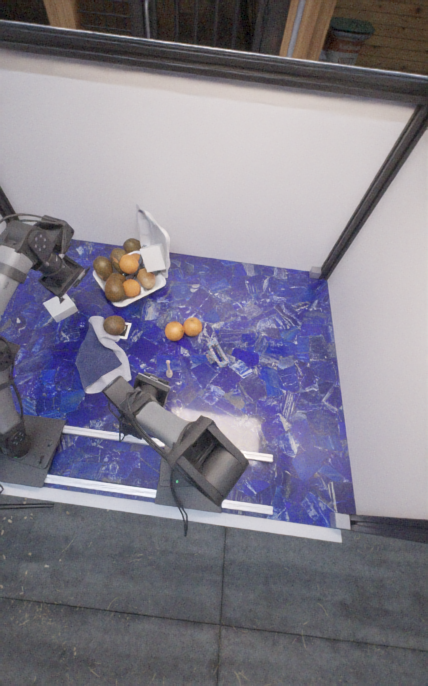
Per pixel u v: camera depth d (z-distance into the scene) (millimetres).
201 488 451
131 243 1194
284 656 1320
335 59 3258
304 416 954
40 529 1496
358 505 819
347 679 1296
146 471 844
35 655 1273
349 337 1000
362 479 817
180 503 786
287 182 951
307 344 1092
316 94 746
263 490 838
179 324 1026
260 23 886
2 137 939
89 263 1223
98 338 990
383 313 826
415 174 769
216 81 748
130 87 781
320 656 1327
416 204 749
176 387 976
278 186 966
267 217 1072
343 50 3190
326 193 967
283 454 891
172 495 795
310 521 807
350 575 1482
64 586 1392
